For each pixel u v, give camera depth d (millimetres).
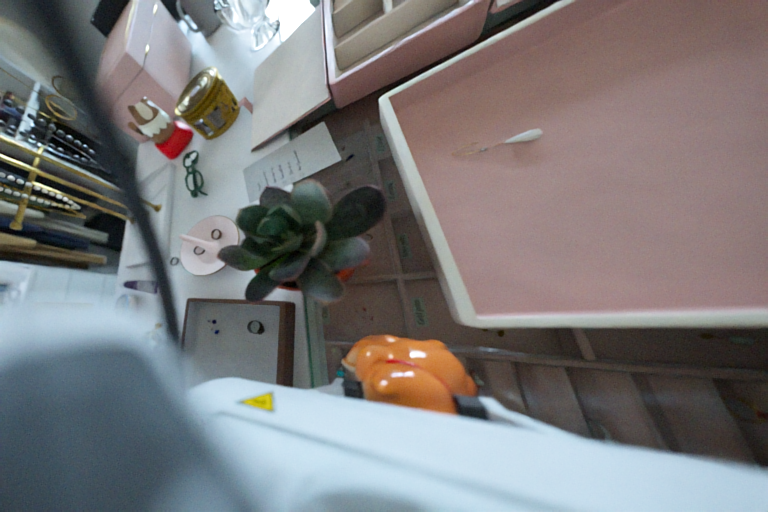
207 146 392
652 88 122
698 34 118
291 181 263
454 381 115
